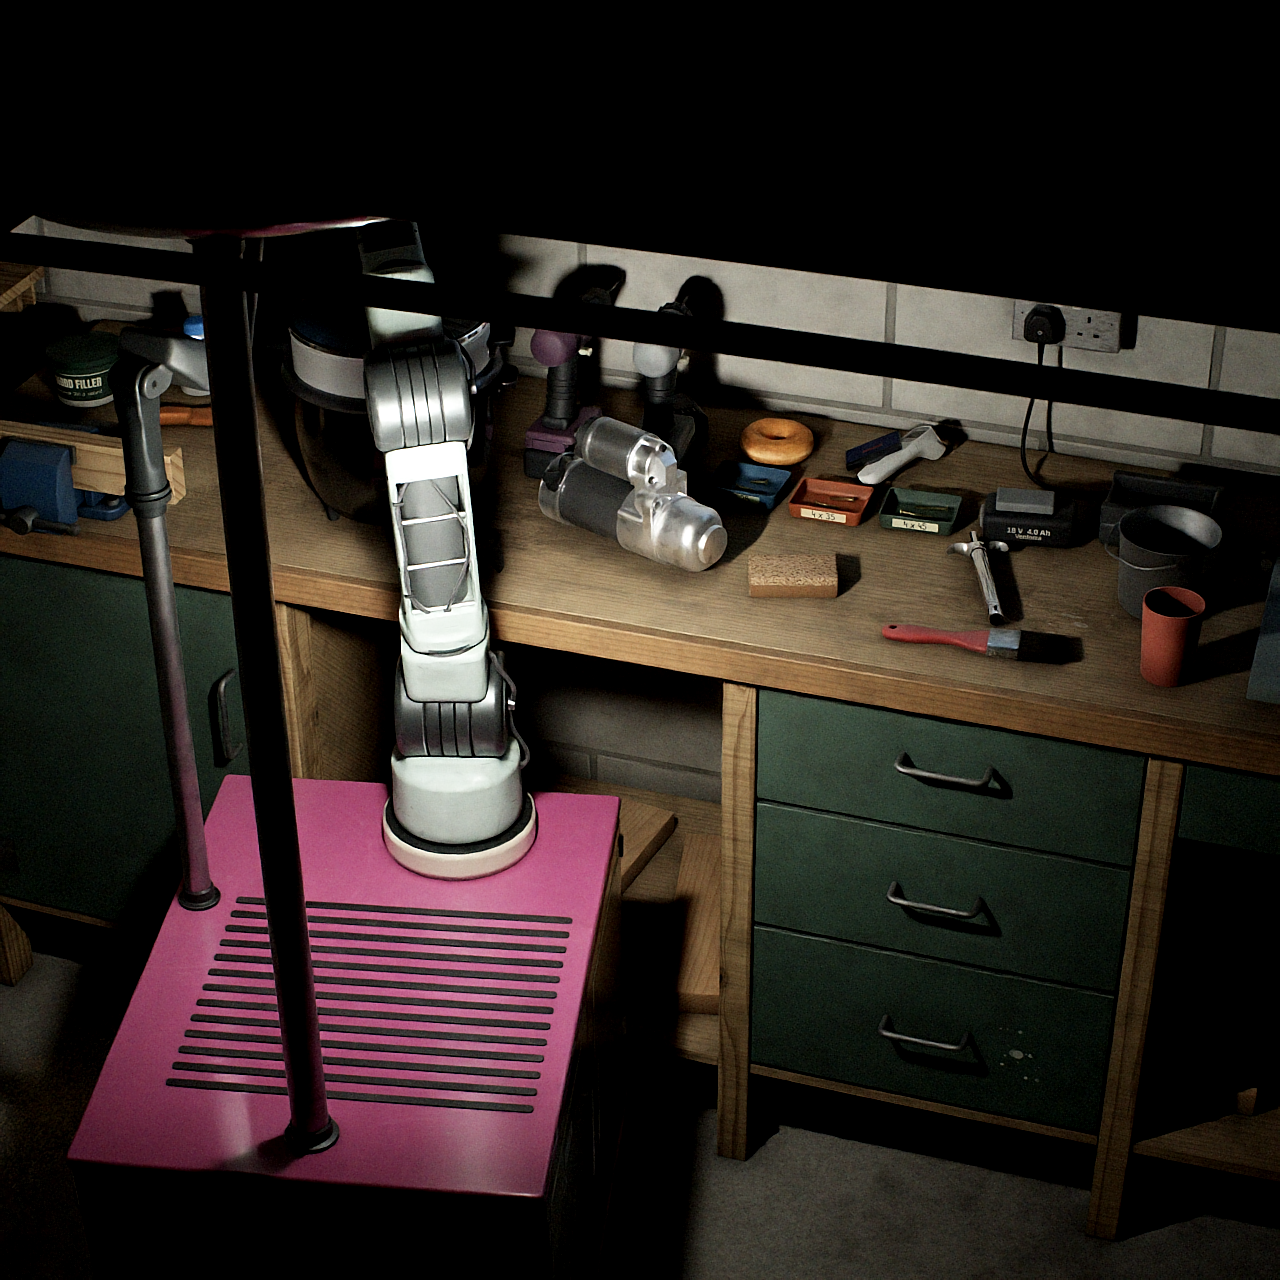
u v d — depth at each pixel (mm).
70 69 1259
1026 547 3227
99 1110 2708
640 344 3260
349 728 3660
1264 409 1227
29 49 1262
